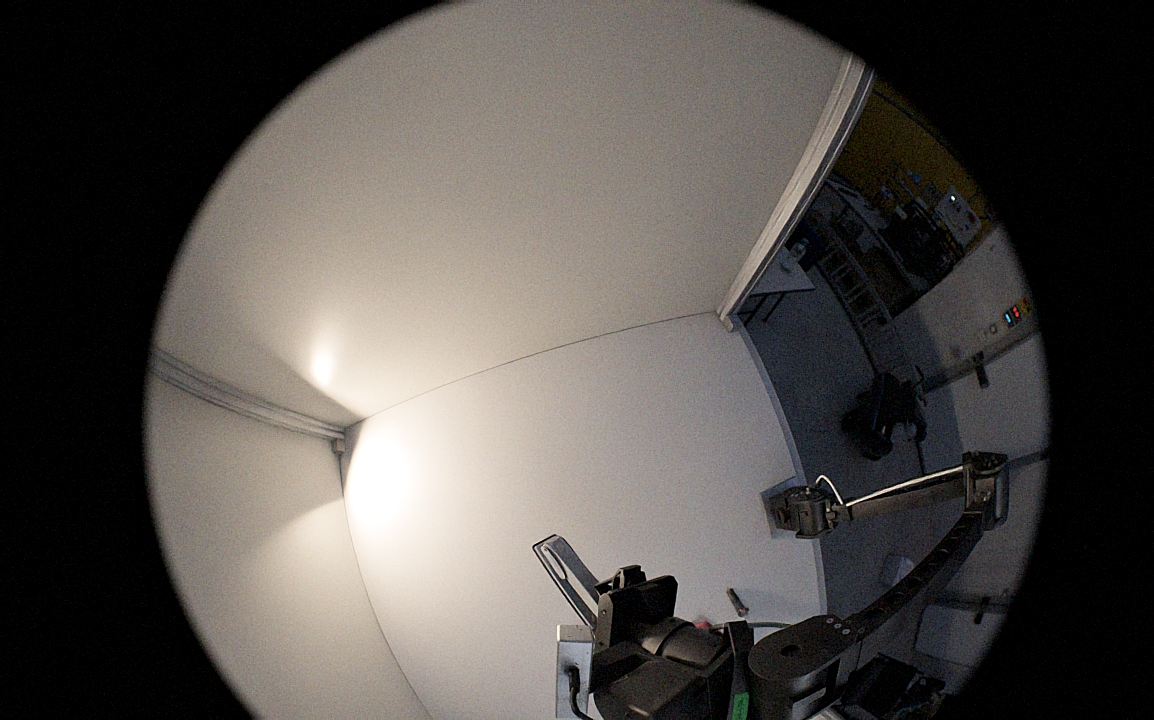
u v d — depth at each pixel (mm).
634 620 218
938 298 906
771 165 253
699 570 579
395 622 538
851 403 1611
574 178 269
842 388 1639
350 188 147
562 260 421
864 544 1361
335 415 580
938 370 1150
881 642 80
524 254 382
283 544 330
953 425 996
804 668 87
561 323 608
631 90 146
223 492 182
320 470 551
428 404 680
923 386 1370
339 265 236
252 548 225
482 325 520
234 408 247
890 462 1491
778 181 286
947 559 77
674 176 287
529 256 390
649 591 229
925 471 1377
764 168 262
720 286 610
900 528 1351
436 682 493
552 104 154
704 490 622
